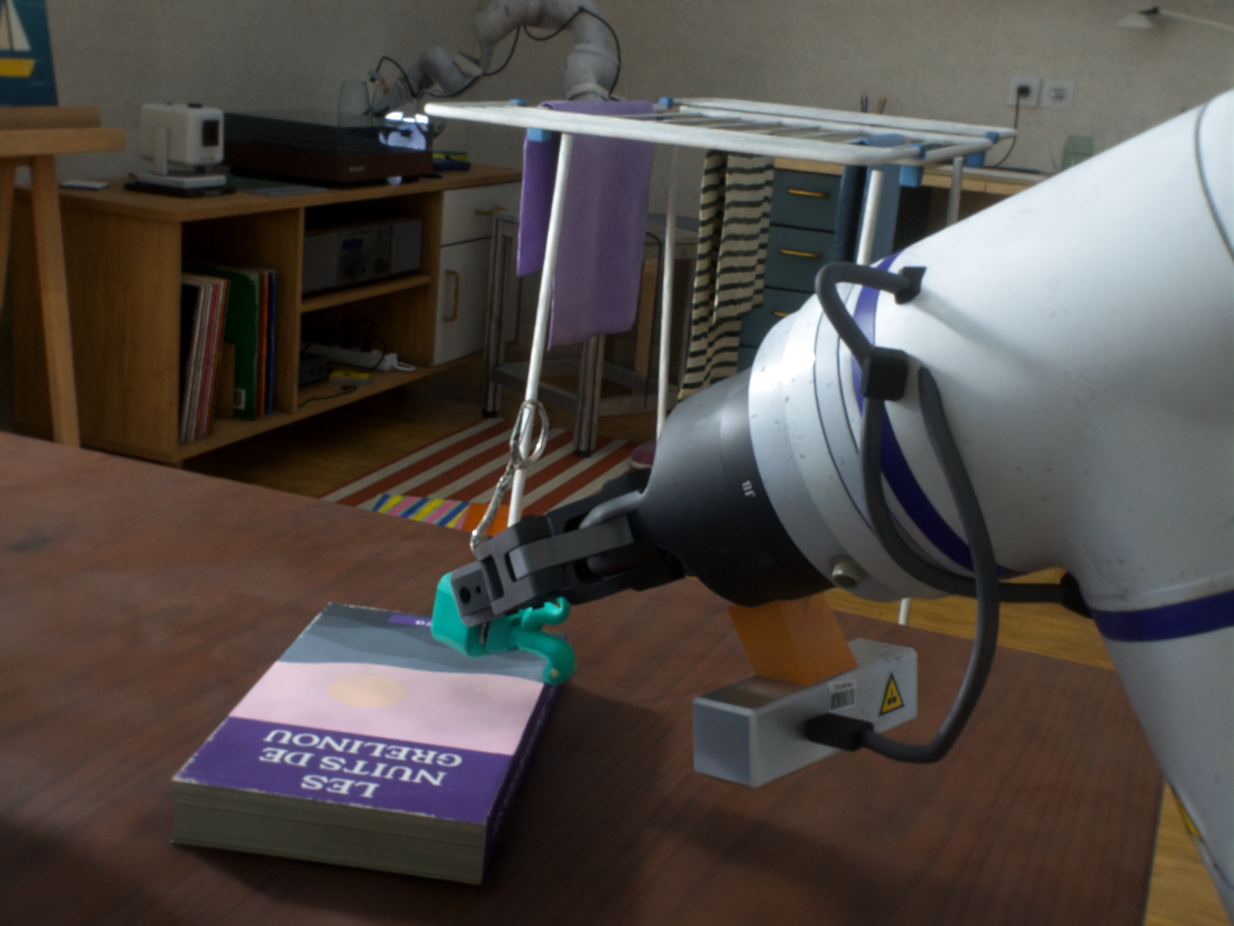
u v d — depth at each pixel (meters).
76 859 0.527
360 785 0.544
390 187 3.684
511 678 0.644
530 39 4.825
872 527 0.431
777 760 0.487
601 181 2.340
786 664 0.506
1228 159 0.363
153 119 3.157
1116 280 0.377
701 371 2.142
